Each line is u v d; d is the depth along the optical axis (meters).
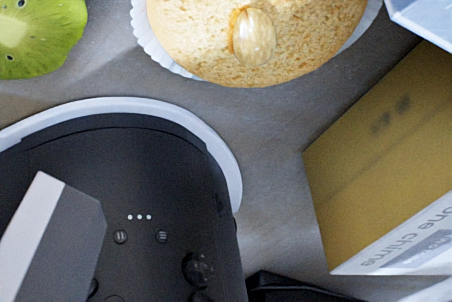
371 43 0.249
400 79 0.259
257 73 0.221
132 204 0.238
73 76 0.238
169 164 0.252
